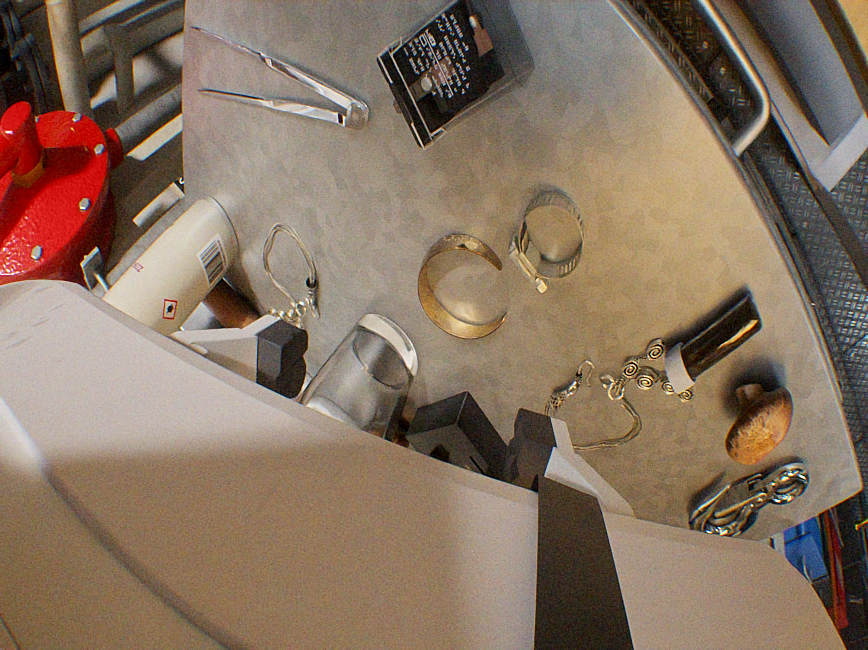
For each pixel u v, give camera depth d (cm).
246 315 36.7
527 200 19.2
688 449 22.8
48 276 26.4
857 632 60.2
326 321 33.3
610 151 15.9
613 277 19.2
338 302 31.0
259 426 5.4
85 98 38.2
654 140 14.6
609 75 14.1
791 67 43.3
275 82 21.6
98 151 30.4
